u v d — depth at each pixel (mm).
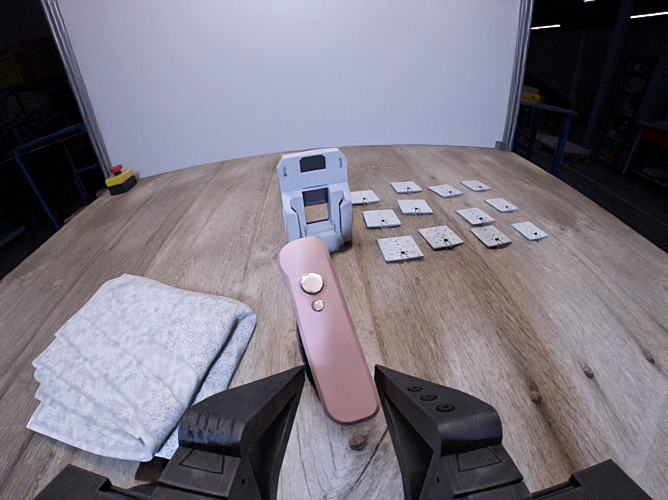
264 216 439
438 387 86
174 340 205
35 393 167
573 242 349
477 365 211
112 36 446
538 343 218
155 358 189
